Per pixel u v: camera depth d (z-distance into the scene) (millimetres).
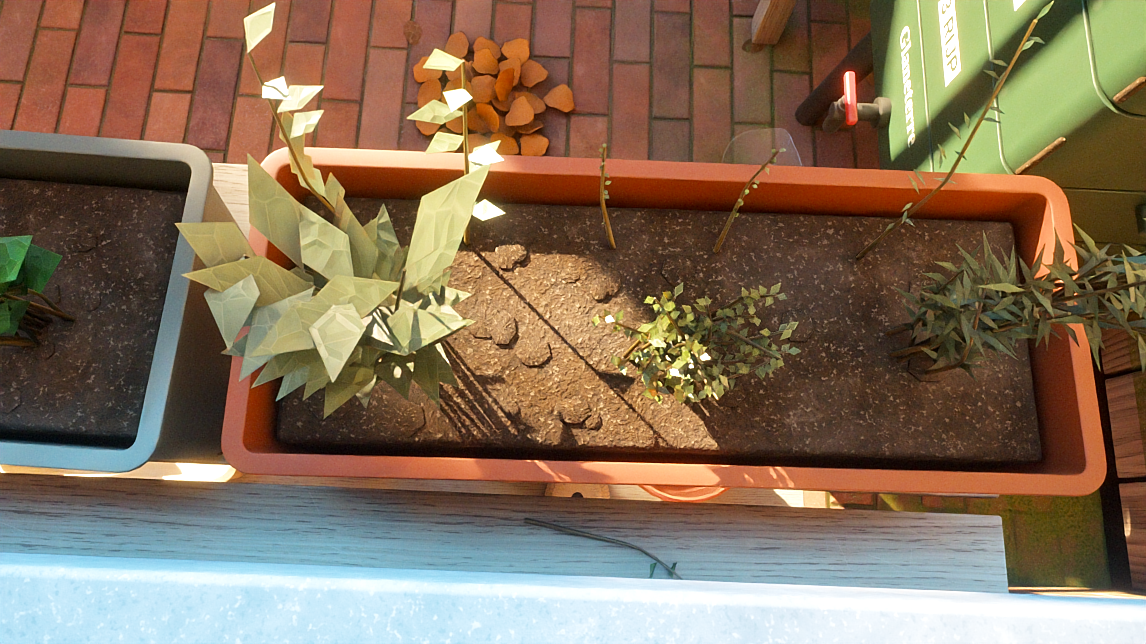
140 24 1323
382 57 1325
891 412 433
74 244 437
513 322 436
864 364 439
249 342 279
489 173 438
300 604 245
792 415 430
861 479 401
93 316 429
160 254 439
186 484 522
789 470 400
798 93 1339
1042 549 1160
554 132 1302
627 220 455
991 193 448
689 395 374
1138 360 1119
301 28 1333
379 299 290
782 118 1325
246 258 292
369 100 1304
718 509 531
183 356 430
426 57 1312
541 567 517
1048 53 641
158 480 522
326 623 243
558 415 423
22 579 243
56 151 430
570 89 1329
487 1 1360
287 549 514
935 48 838
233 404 398
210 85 1300
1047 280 323
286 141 340
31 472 893
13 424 413
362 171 439
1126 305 268
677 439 424
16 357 422
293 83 1307
